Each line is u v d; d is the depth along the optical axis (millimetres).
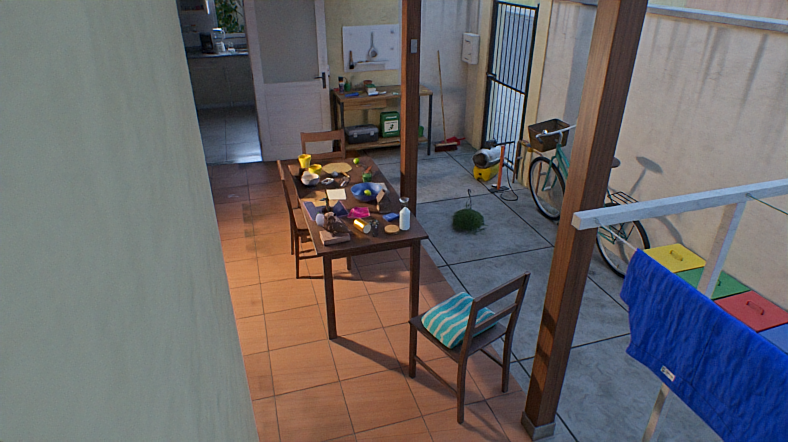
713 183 3373
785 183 1691
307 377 3151
